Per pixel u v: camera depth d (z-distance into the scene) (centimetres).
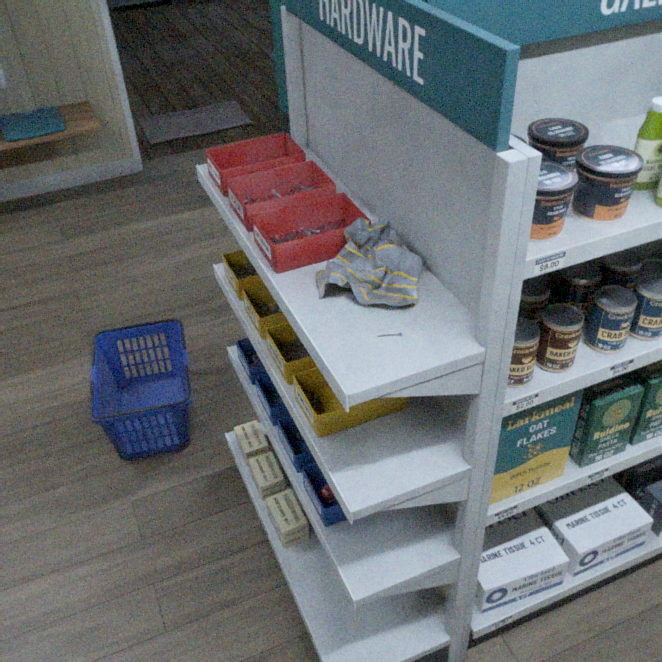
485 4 117.9
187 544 201.7
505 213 95.4
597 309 133.0
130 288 301.5
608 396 146.3
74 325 283.0
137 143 383.0
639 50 140.1
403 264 121.5
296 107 163.0
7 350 272.5
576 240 112.9
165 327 244.8
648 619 179.2
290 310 119.8
